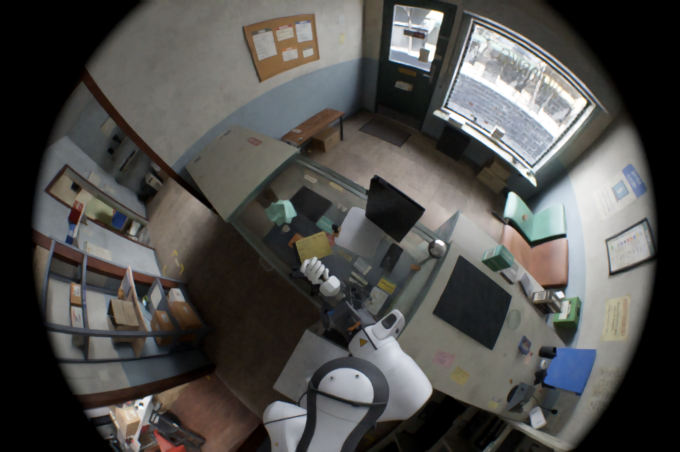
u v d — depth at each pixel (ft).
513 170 5.277
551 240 2.938
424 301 1.973
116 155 3.626
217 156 3.214
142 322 1.941
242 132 3.499
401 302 2.813
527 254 3.582
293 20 2.246
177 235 5.997
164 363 2.303
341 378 0.485
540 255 3.146
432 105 5.902
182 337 3.417
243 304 4.908
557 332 1.632
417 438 2.393
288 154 2.989
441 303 1.934
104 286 1.667
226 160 3.107
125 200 4.802
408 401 0.542
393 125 7.962
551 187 3.747
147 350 2.070
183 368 2.783
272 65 3.237
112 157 3.387
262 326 4.656
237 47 2.062
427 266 2.771
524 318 1.681
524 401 0.865
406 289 3.097
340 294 1.422
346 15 2.917
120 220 4.545
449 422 2.170
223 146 3.351
